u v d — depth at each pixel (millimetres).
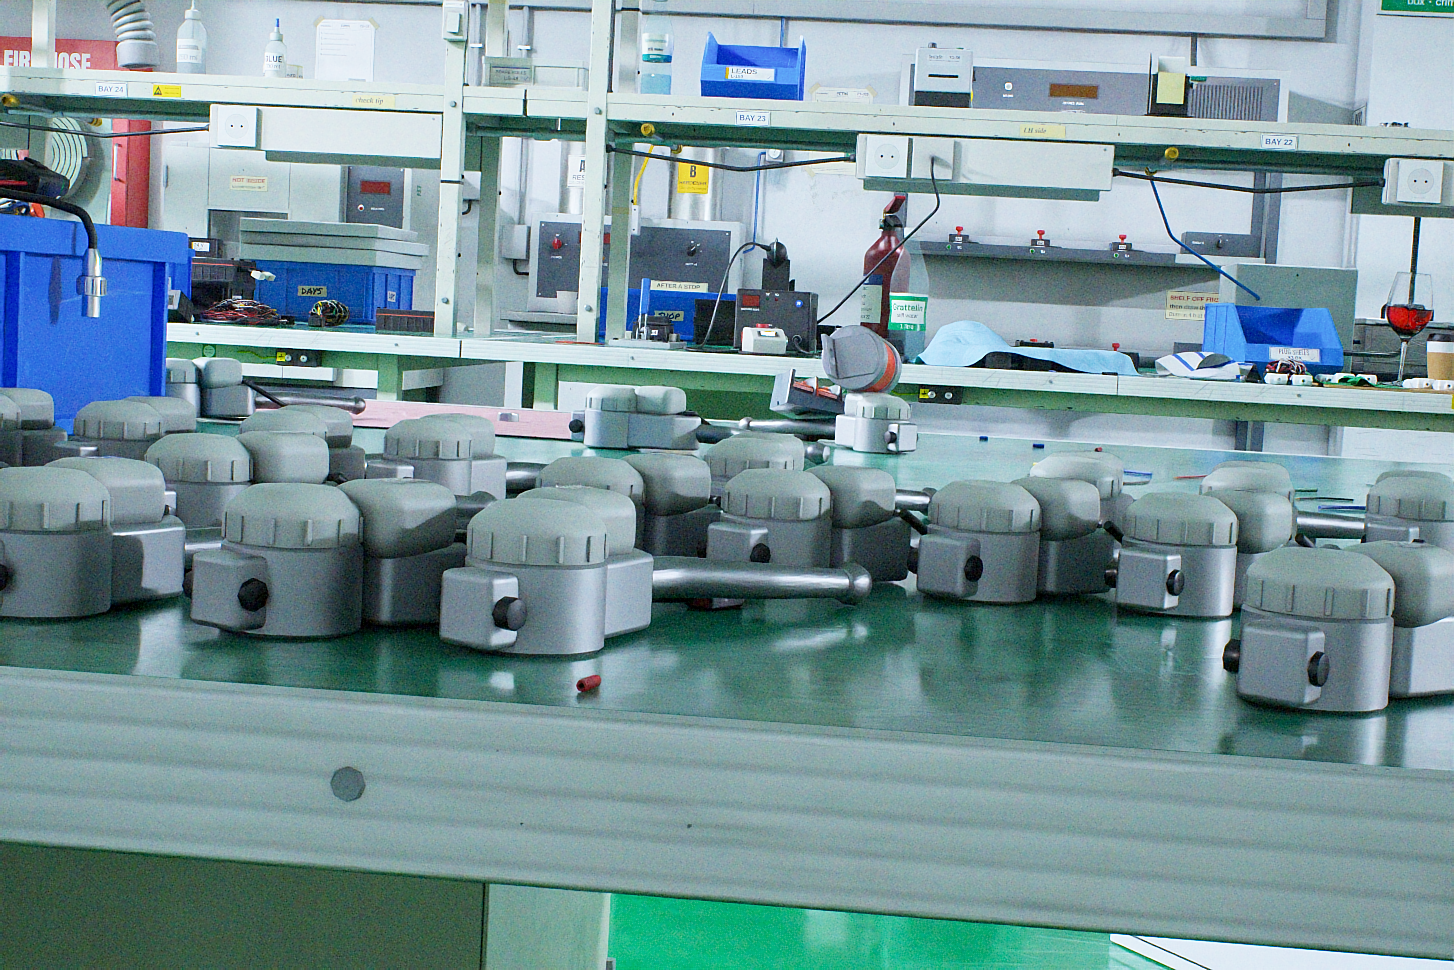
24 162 1042
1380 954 403
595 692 444
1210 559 609
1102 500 758
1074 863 406
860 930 3101
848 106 4345
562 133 4601
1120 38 7339
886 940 3058
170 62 7681
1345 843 401
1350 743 432
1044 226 7363
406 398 7686
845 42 7434
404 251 5284
